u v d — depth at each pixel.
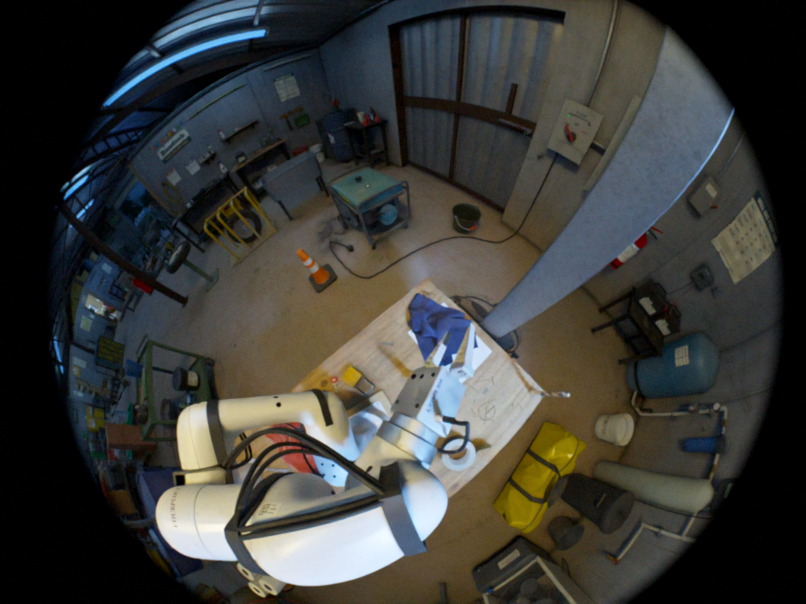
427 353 0.548
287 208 2.393
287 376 1.300
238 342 1.435
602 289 1.333
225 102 1.104
